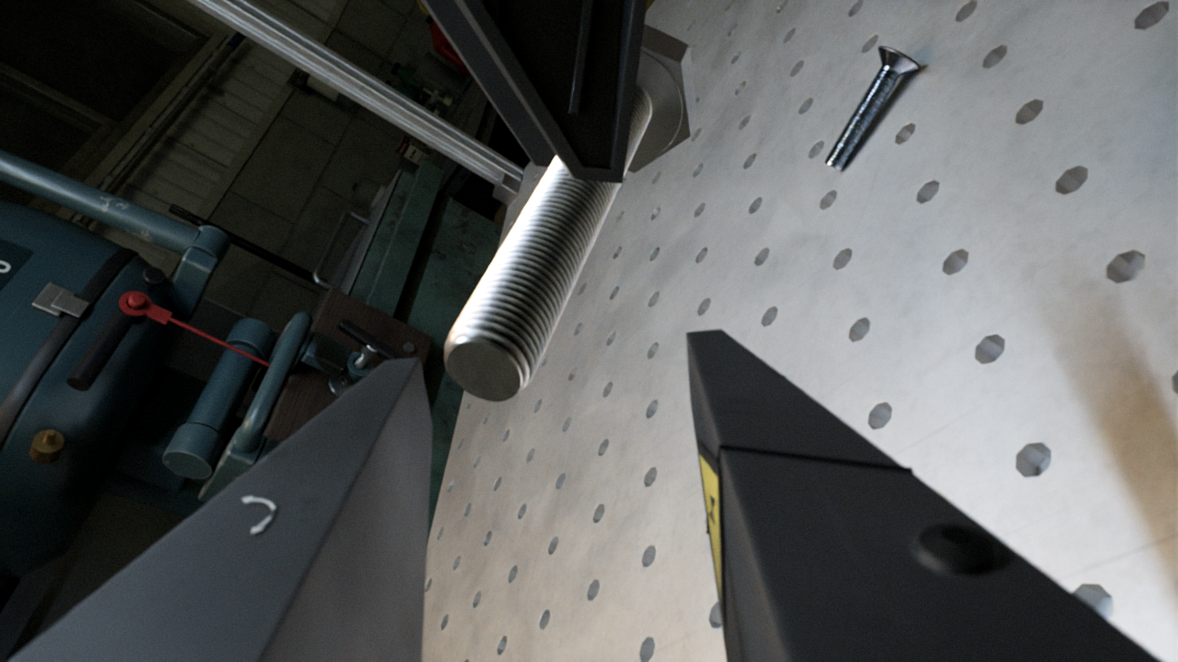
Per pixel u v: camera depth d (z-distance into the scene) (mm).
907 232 366
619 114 170
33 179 798
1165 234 258
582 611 453
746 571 70
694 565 386
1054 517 246
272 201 2319
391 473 95
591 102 174
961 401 296
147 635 63
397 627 92
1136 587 218
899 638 55
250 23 962
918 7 446
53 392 735
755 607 67
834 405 354
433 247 1206
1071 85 323
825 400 361
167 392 892
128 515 1513
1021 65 353
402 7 2852
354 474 84
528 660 479
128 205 828
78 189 812
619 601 426
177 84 2344
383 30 2922
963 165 355
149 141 2107
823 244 419
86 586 1411
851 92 465
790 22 584
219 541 74
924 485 71
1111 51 313
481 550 619
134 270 845
